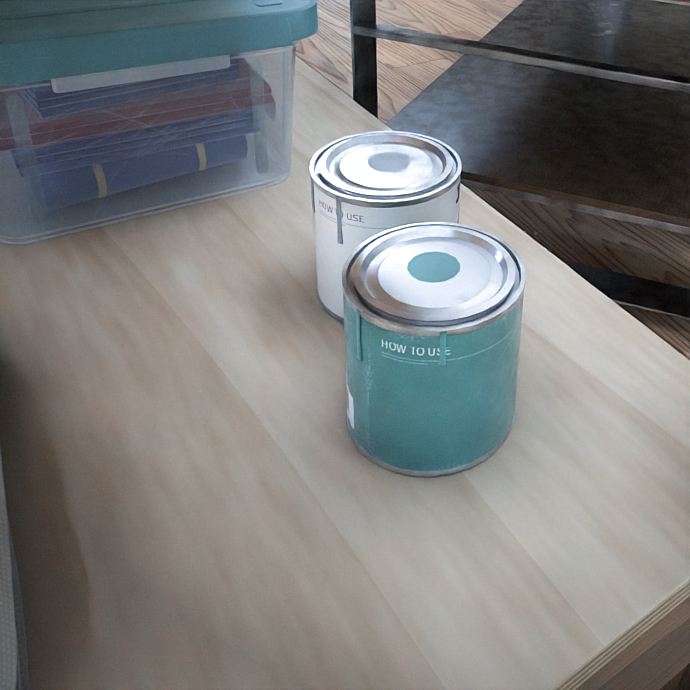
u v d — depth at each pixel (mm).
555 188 980
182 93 721
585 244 1172
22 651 392
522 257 700
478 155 1039
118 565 436
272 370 564
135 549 444
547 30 1476
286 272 660
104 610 416
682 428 542
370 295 465
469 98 1192
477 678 397
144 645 402
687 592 454
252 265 665
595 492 493
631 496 492
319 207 582
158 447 503
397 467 494
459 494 485
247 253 679
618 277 1058
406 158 614
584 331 621
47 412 522
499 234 728
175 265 659
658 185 1004
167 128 716
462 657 405
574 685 409
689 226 943
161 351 574
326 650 404
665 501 491
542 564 450
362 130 888
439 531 463
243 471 491
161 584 429
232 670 394
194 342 583
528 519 474
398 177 589
